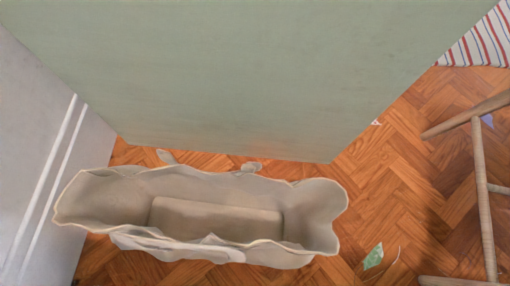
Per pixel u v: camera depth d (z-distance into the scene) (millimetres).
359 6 297
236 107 536
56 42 397
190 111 568
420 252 734
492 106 617
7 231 484
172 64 424
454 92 946
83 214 448
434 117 902
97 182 481
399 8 295
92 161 692
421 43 339
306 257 484
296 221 611
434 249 740
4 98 452
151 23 347
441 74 974
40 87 523
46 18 355
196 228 719
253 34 350
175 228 714
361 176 807
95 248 689
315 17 316
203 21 337
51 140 565
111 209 553
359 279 700
